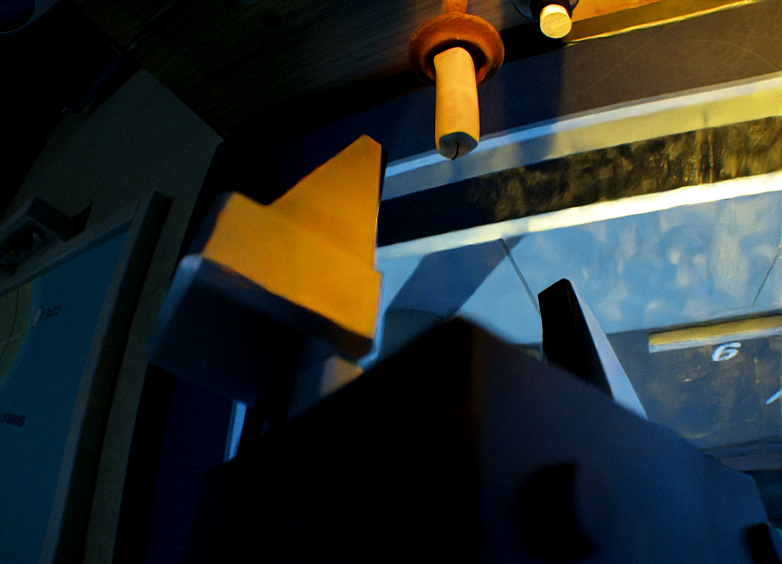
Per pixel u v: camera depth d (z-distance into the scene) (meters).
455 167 0.400
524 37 0.294
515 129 0.351
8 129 1.193
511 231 0.563
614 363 0.089
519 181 0.476
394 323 3.050
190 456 0.317
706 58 0.259
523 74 0.301
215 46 0.314
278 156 0.400
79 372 0.393
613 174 0.448
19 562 0.322
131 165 0.592
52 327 0.483
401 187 0.432
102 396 0.352
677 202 0.474
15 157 1.218
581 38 0.269
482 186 0.489
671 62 0.269
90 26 0.762
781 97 0.274
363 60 0.328
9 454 0.419
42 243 0.632
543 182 0.473
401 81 0.336
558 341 0.093
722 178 0.425
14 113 1.212
